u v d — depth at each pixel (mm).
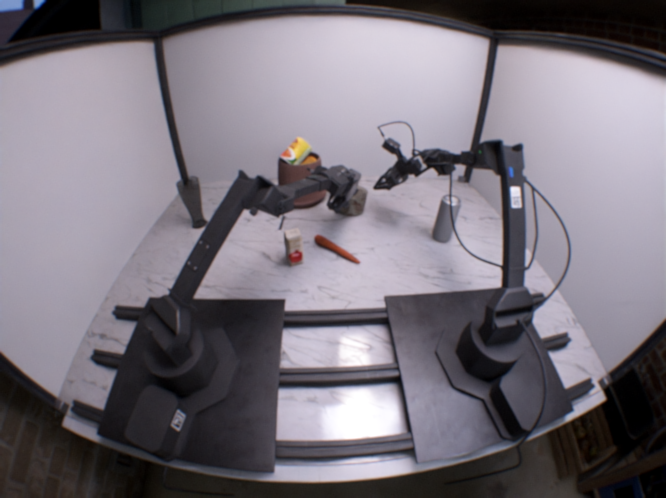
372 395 480
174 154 1058
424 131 1094
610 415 753
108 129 607
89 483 459
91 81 475
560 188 648
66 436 456
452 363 481
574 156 567
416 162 740
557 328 570
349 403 468
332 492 850
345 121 1060
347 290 694
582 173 547
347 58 885
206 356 432
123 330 558
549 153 673
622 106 349
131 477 690
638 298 370
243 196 423
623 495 381
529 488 734
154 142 887
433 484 851
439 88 963
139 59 669
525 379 393
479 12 1992
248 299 618
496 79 869
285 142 1107
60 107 389
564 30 1122
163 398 366
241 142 1089
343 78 939
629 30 566
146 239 856
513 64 737
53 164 411
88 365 462
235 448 361
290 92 965
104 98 553
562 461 747
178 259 776
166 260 771
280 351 516
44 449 343
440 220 805
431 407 423
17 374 259
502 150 380
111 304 618
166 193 1019
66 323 462
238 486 840
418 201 1063
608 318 464
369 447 378
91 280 579
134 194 793
